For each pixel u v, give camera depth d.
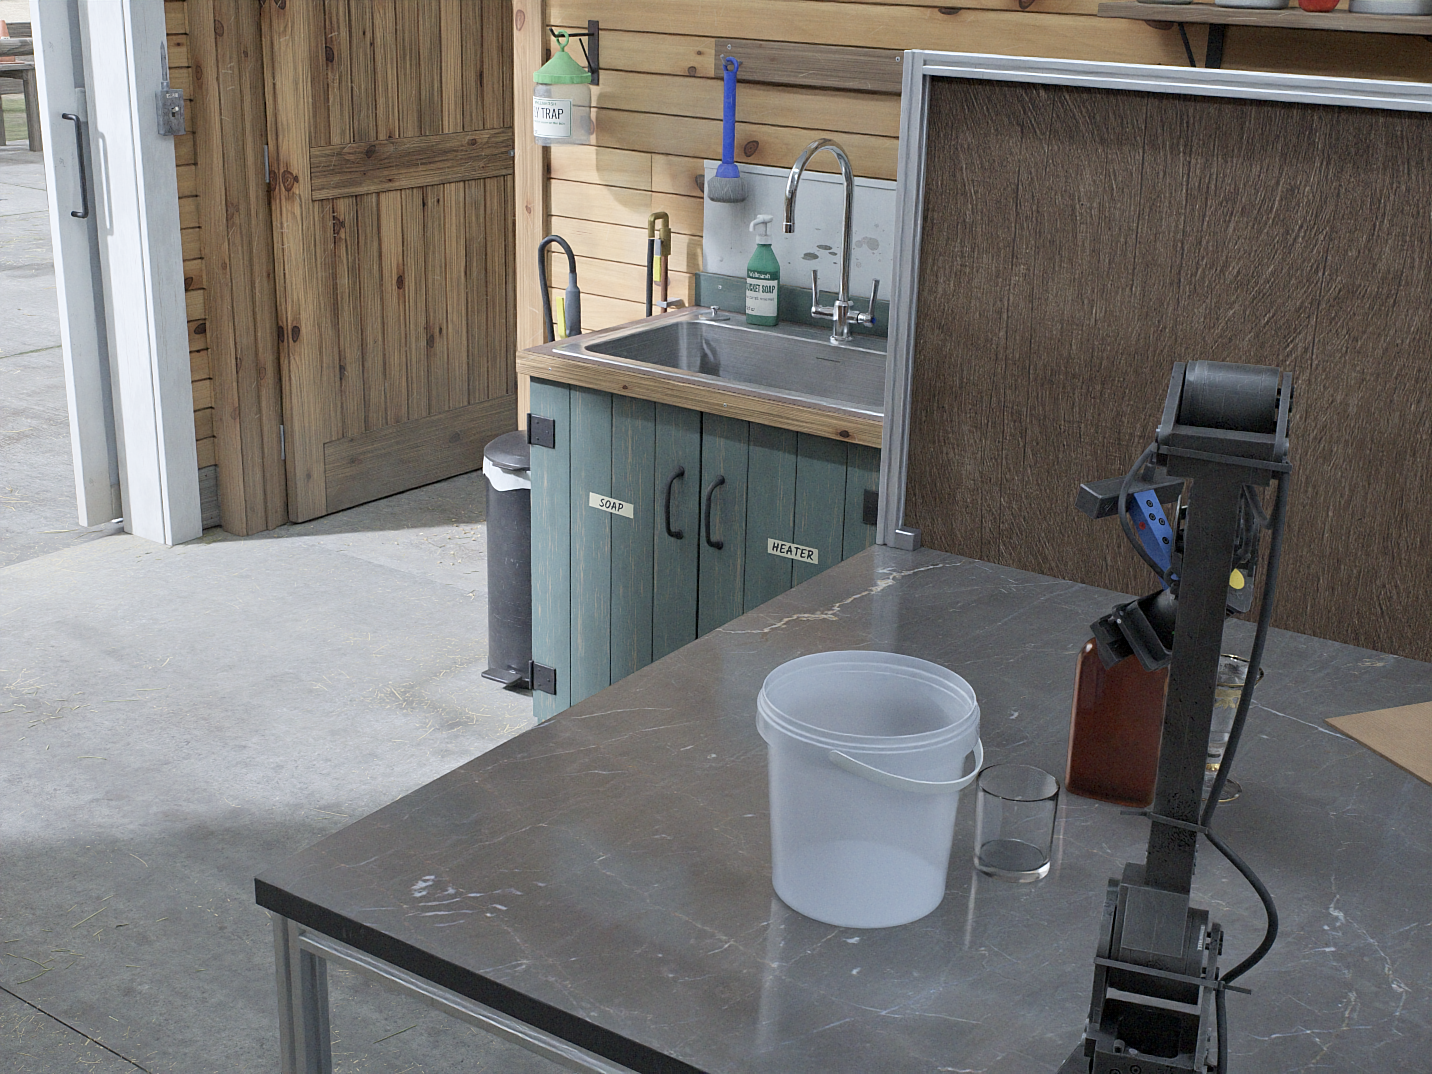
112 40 4.688
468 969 1.562
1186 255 2.310
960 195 2.465
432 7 5.277
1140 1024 1.320
